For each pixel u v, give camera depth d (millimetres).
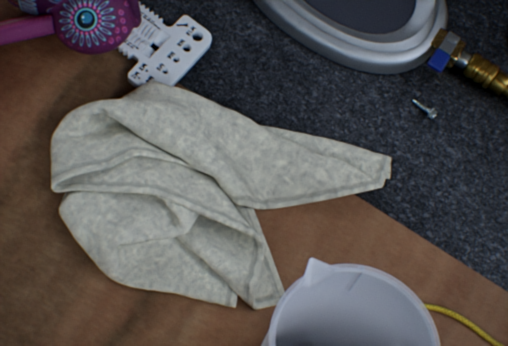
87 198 999
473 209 1101
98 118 1035
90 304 986
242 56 1116
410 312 895
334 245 1055
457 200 1101
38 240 999
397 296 896
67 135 1025
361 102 1123
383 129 1116
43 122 1045
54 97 1057
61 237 1005
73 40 1035
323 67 1130
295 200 1058
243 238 1022
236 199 1026
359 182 1064
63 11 1029
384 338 939
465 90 1154
